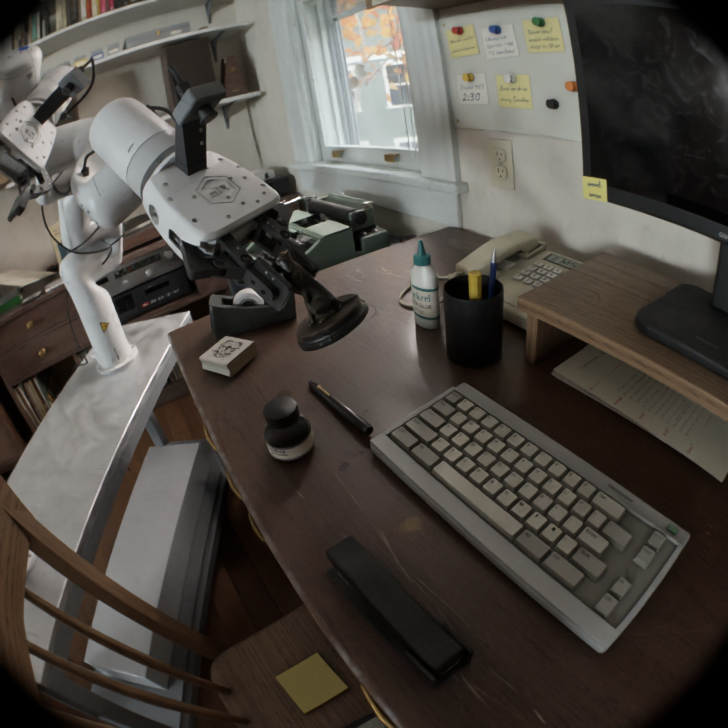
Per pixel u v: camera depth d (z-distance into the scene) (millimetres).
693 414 406
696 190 338
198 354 717
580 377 507
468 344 557
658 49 281
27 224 1534
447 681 254
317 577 355
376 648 289
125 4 1137
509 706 222
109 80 1461
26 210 1503
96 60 1207
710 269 530
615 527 308
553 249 848
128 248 1509
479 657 266
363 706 445
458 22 727
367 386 579
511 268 730
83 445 749
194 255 341
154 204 339
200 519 1142
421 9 775
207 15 1540
